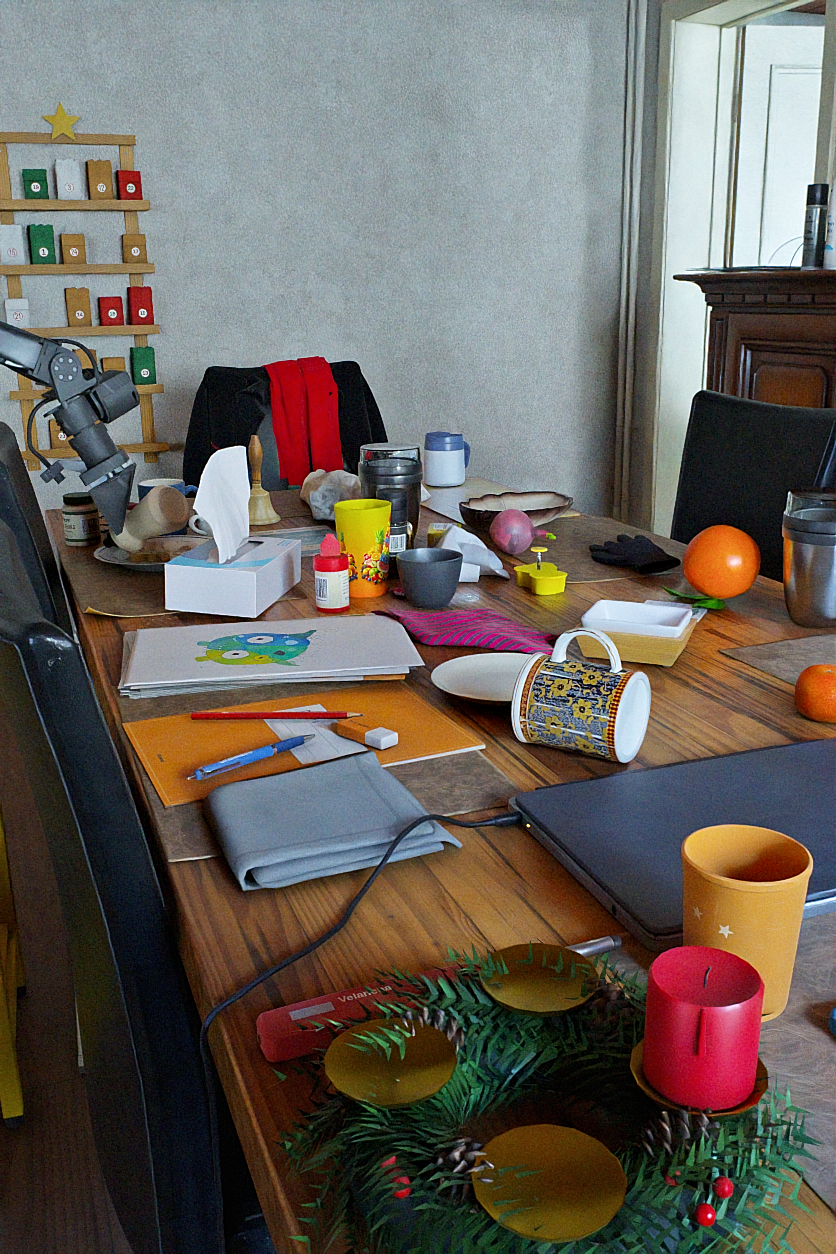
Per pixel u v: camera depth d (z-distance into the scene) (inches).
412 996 23.12
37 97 131.22
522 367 162.32
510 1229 16.73
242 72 138.43
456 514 84.03
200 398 122.79
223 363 147.15
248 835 33.06
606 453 170.99
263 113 140.59
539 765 39.76
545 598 61.24
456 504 87.97
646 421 164.15
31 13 128.67
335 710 44.94
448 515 83.70
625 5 153.32
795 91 151.87
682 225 155.17
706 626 55.74
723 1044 18.71
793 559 54.39
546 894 31.24
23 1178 61.16
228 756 40.59
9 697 30.86
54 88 131.60
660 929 28.06
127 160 136.08
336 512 61.17
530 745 41.52
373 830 33.25
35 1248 56.56
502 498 82.88
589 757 40.36
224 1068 25.83
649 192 157.41
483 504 81.22
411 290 153.46
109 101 134.05
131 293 138.36
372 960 28.27
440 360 157.63
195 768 39.59
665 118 150.72
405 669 47.89
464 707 45.42
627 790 35.79
